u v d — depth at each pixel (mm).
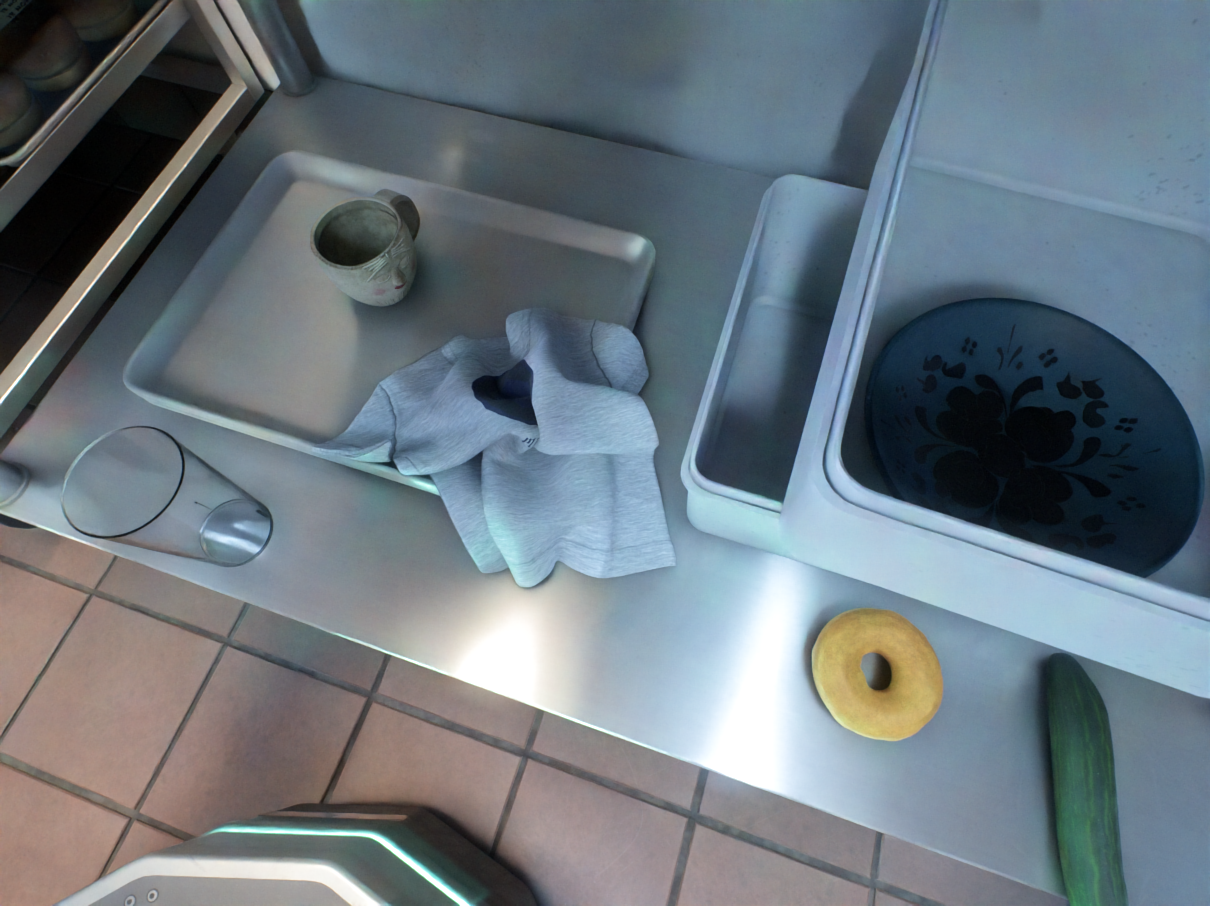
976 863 450
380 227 603
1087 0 383
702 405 444
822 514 293
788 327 623
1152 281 456
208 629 741
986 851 453
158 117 1013
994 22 409
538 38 674
